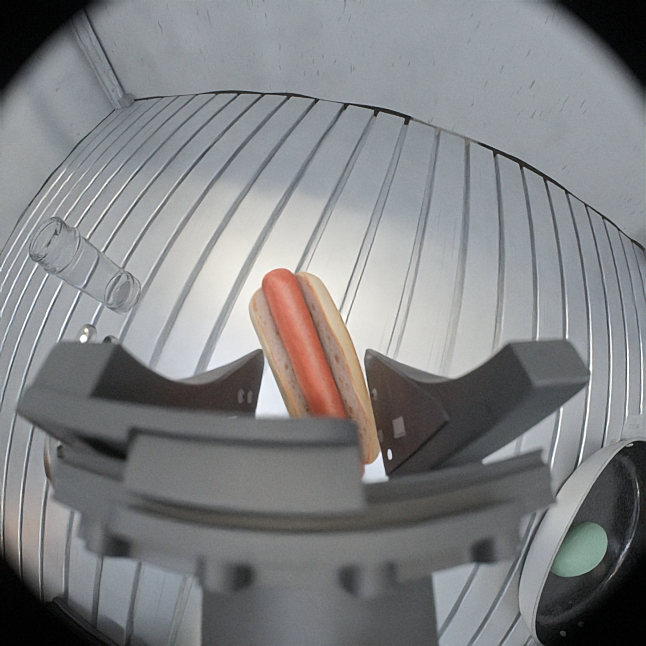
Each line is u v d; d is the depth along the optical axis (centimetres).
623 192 25.4
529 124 27.4
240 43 28.5
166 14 21.4
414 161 31.7
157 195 29.6
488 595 15.6
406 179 30.4
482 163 32.6
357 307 24.9
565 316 25.4
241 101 36.9
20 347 22.7
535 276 27.1
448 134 34.6
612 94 14.5
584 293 26.3
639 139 16.2
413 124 34.9
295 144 32.2
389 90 32.7
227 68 33.9
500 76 22.7
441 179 30.7
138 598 14.8
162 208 29.8
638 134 15.7
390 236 27.5
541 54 16.6
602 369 23.0
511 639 12.6
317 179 30.0
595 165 25.3
